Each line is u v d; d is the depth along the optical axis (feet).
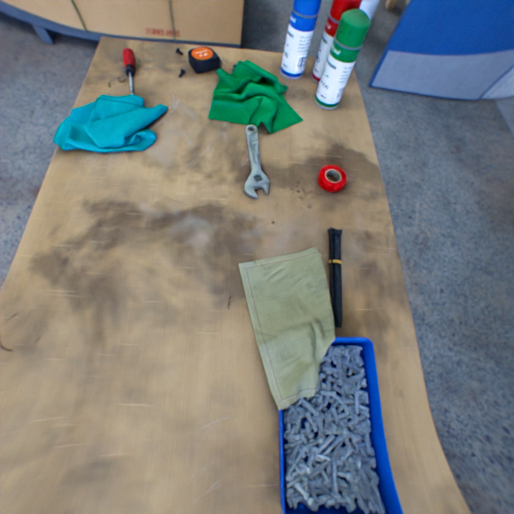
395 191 6.019
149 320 1.676
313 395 1.483
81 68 6.682
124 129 2.133
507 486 4.070
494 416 4.361
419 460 1.508
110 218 1.924
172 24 6.474
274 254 1.934
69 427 1.413
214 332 1.684
